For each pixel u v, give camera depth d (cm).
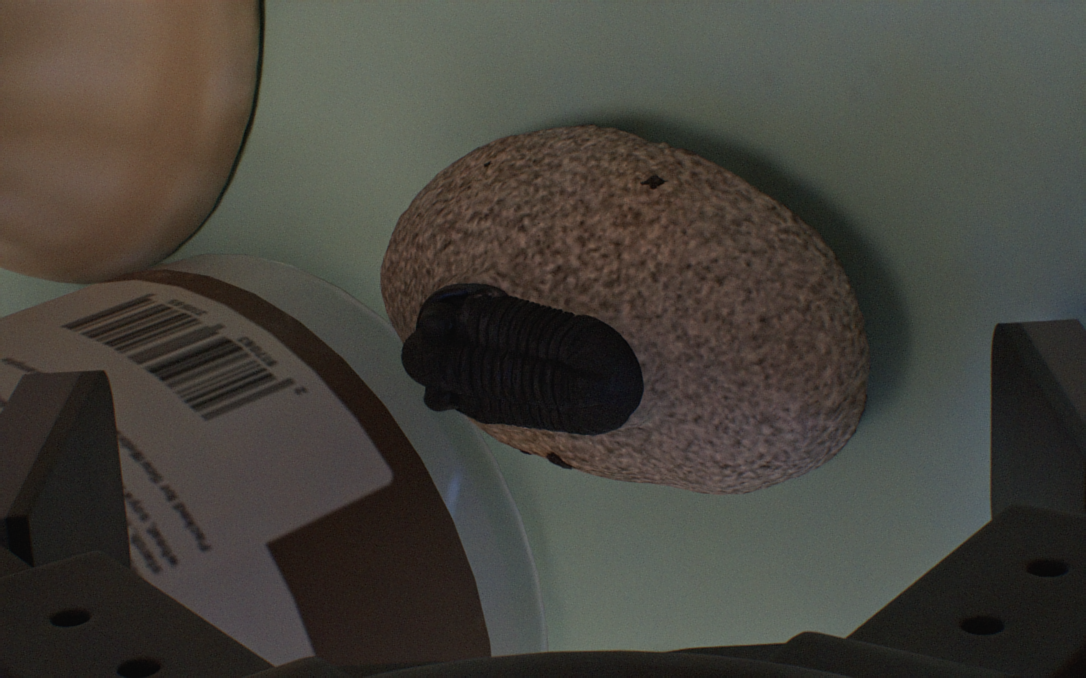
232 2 27.6
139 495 24.1
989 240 22.8
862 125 23.3
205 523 24.4
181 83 27.9
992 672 12.7
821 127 23.6
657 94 24.7
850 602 25.0
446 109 26.6
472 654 26.4
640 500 26.4
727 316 22.6
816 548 25.1
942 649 13.5
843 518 24.8
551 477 27.2
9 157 27.9
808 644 13.1
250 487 24.9
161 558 23.8
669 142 24.8
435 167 26.9
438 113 26.7
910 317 23.6
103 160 28.4
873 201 23.5
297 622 24.6
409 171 27.2
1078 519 15.1
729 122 24.3
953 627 13.8
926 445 23.9
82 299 27.3
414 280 24.4
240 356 26.2
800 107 23.7
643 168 23.4
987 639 13.6
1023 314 22.8
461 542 28.3
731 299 22.6
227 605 24.1
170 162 28.5
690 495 26.0
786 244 22.8
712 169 23.3
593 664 8.8
